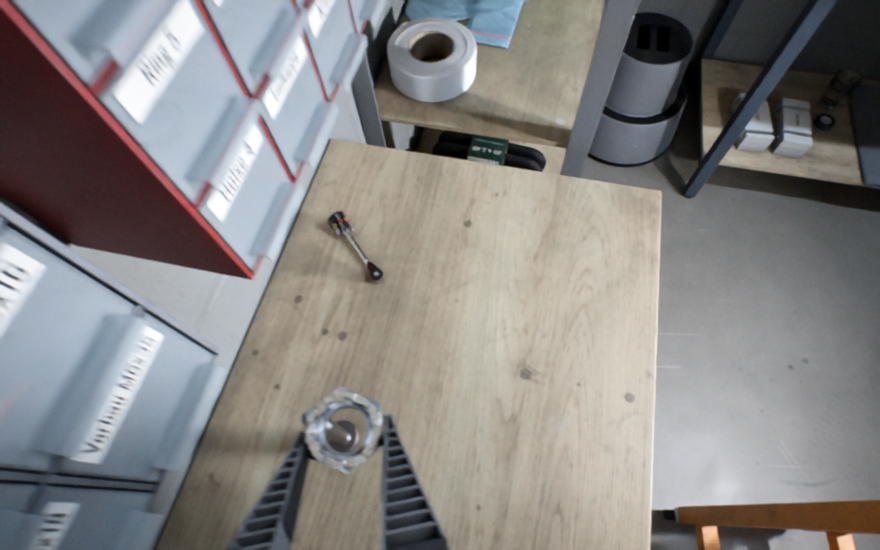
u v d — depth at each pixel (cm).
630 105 164.6
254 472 52.6
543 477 52.0
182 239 28.9
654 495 132.6
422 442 53.8
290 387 56.7
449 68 80.9
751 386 145.5
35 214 30.3
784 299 157.9
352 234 66.0
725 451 137.4
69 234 32.3
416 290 62.1
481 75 87.6
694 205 174.8
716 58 189.9
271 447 53.8
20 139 22.2
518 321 60.0
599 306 60.7
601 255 64.0
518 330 59.5
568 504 50.8
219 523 50.5
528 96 85.2
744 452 137.2
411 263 63.8
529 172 70.2
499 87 86.2
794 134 159.8
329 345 59.0
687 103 196.9
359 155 72.1
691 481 134.1
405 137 116.8
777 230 169.6
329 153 72.4
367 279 62.9
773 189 177.4
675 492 132.9
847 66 181.8
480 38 91.4
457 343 58.8
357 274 63.2
